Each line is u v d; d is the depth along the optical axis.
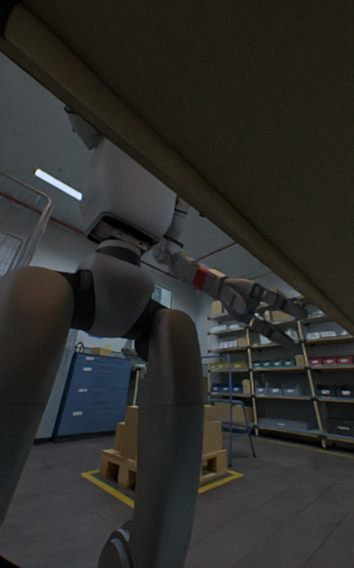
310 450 2.647
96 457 2.034
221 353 4.667
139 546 0.274
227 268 4.795
